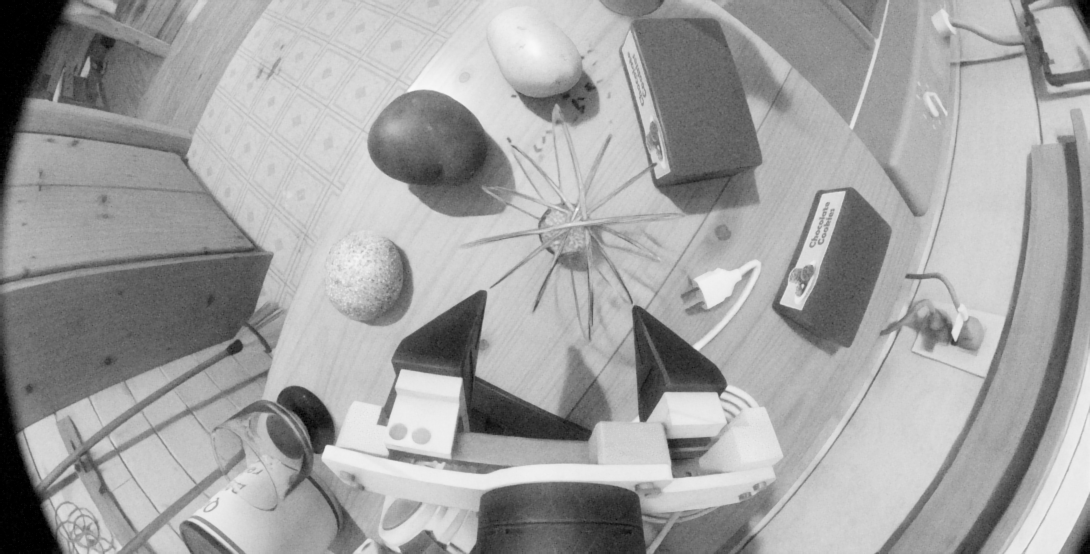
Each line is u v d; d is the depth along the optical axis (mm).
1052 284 97
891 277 299
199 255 711
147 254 478
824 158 279
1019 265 153
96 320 290
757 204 280
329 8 993
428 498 103
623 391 292
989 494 96
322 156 1081
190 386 684
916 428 222
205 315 809
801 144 276
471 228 270
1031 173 138
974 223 234
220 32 923
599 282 280
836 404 311
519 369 284
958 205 267
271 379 273
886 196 288
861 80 375
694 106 219
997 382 141
